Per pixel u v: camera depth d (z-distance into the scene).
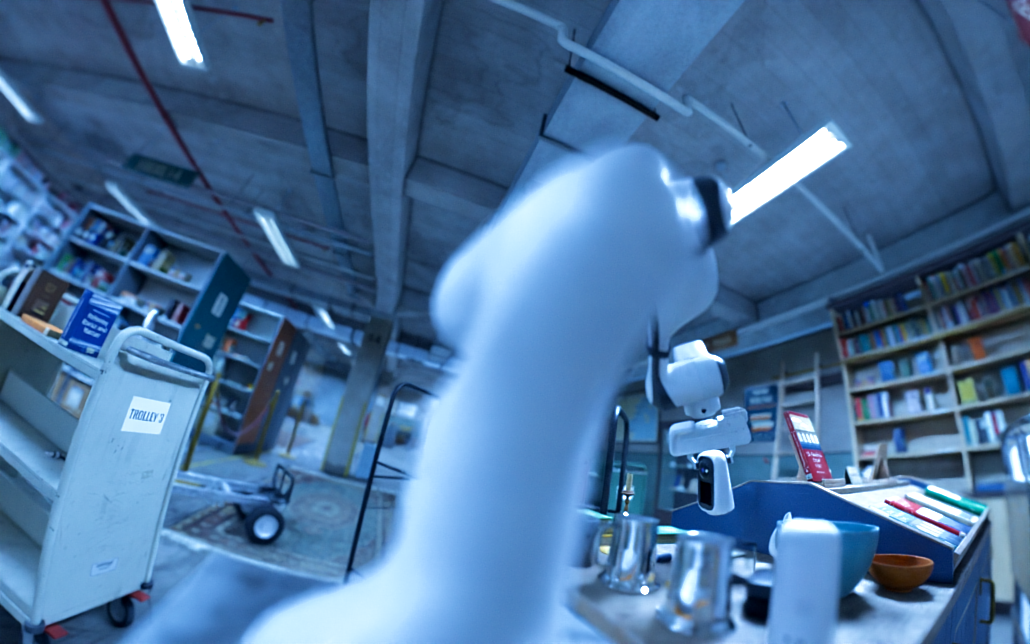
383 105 1.970
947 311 1.582
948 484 1.336
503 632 0.113
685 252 0.149
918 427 1.712
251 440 3.626
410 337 8.509
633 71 1.330
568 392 0.158
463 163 2.848
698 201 0.382
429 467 0.158
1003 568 0.668
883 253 2.373
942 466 1.427
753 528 0.665
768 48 1.402
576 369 0.158
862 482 0.860
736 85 1.676
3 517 0.375
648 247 0.141
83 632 0.375
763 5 1.209
